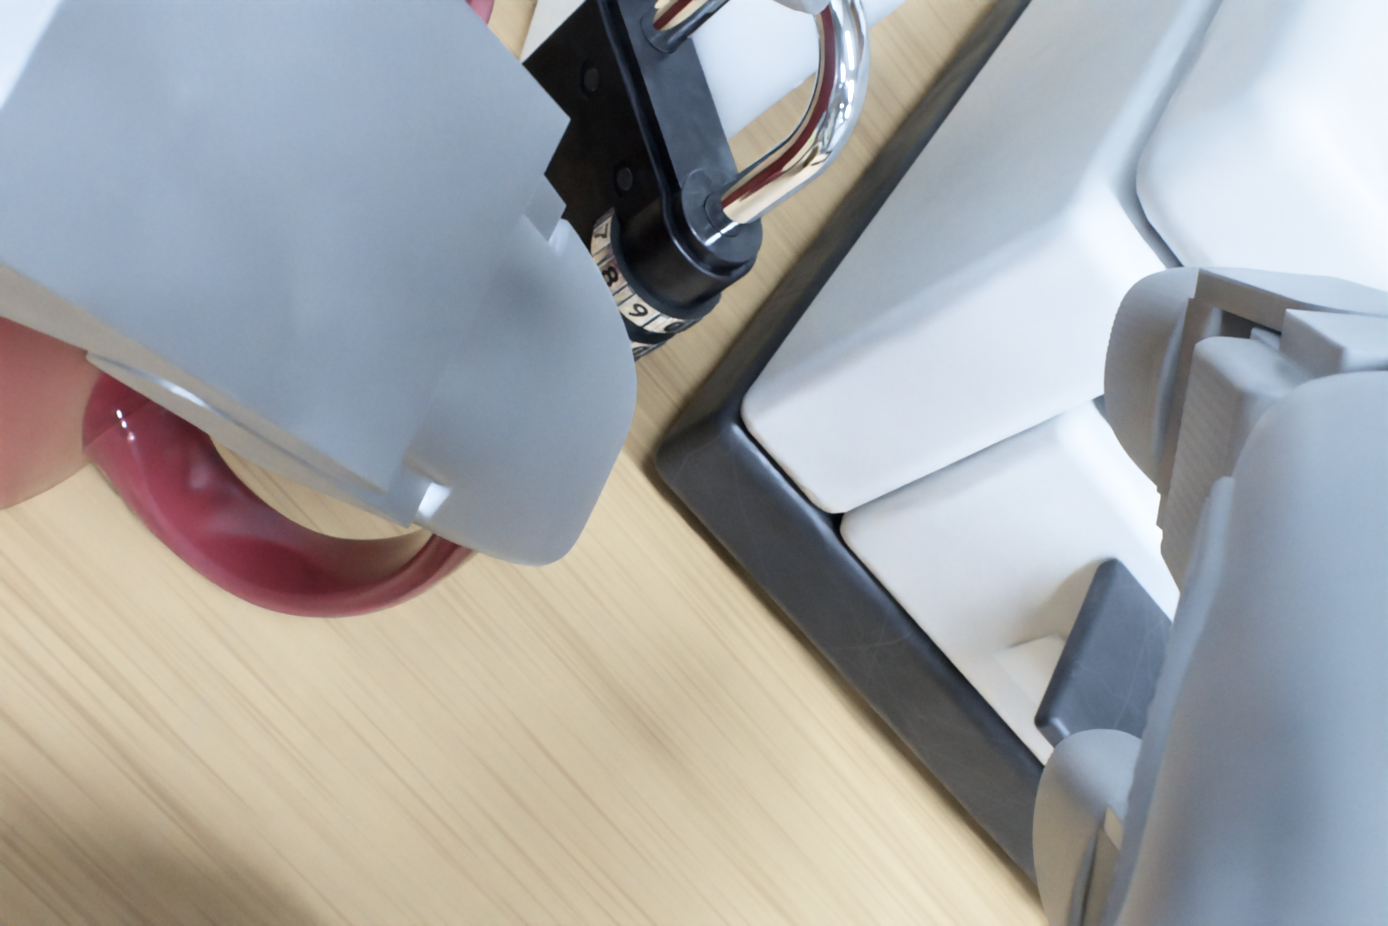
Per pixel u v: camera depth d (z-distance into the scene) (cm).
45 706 20.1
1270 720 5.4
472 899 23.0
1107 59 25.2
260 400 8.1
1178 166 19.3
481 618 24.7
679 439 26.4
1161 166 19.5
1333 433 7.4
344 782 22.3
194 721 21.3
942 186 26.6
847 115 20.6
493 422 10.9
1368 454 7.0
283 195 7.9
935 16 39.0
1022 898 30.4
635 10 23.0
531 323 10.9
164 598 21.6
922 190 27.6
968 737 27.5
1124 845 6.8
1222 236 19.5
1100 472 22.5
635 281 23.1
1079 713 21.3
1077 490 22.8
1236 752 5.4
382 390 8.8
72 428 18.1
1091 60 26.0
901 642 26.8
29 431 17.5
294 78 7.7
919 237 24.9
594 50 23.2
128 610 21.2
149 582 21.5
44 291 7.1
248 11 7.4
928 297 22.0
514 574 25.4
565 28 23.6
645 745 25.9
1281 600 6.0
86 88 6.8
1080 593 24.1
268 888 21.1
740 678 27.7
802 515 26.0
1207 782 5.4
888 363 22.9
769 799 27.2
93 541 21.2
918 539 24.9
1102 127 22.1
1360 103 18.7
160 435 19.8
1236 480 8.1
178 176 7.3
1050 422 22.6
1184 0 24.6
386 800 22.7
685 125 22.9
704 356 29.8
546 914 23.7
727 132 26.7
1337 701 5.3
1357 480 6.7
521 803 24.1
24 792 19.6
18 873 19.3
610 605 26.4
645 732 26.0
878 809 28.7
